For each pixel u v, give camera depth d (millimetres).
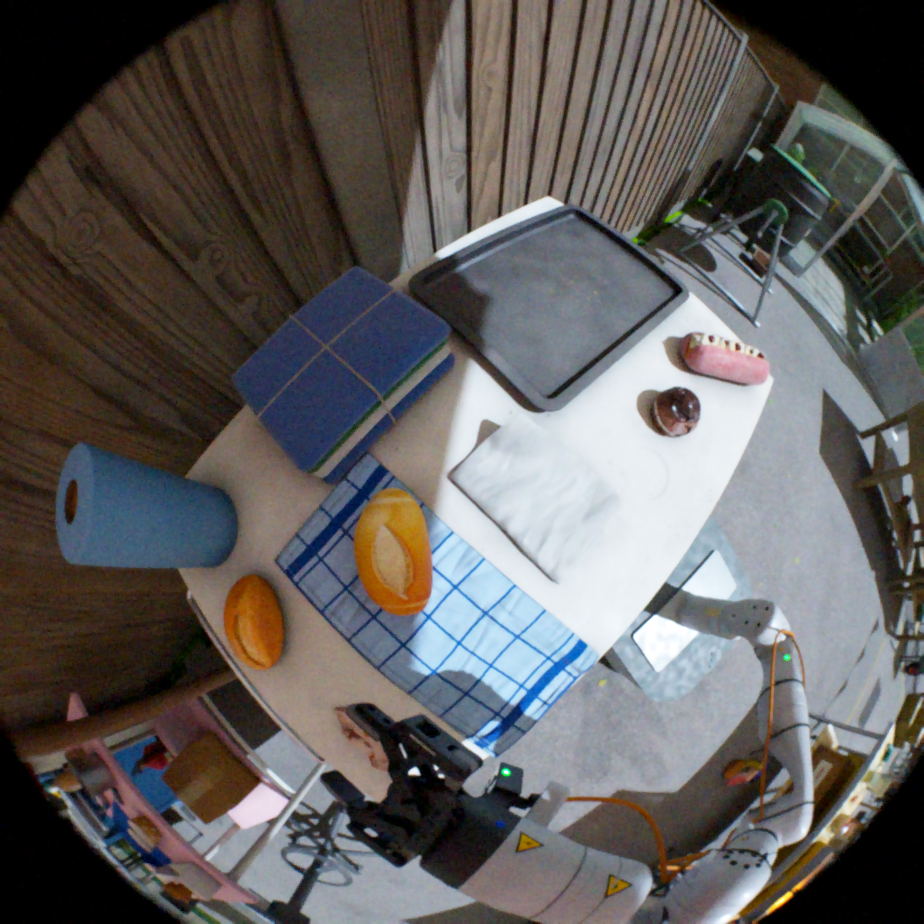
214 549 314
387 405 347
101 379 232
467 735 303
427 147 348
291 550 350
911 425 617
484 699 315
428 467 375
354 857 711
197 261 257
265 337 450
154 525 216
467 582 345
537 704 311
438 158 382
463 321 414
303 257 390
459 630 333
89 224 92
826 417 1181
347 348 309
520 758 883
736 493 1089
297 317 322
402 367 307
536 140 447
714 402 396
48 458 188
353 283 331
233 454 380
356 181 329
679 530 357
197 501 289
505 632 333
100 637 419
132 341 252
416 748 159
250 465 377
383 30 112
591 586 345
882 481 832
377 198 381
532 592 345
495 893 72
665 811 758
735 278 1379
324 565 348
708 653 688
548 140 466
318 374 303
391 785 154
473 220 576
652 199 1073
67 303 127
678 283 421
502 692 317
